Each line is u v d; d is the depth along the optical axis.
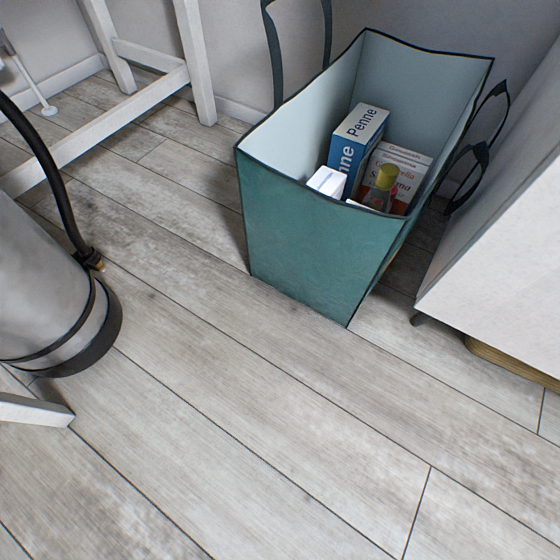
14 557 0.392
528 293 0.307
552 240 0.255
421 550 0.393
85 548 0.396
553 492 0.424
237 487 0.430
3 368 0.520
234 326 0.557
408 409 0.481
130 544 0.398
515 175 0.277
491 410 0.480
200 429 0.469
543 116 0.291
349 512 0.414
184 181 0.762
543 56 0.471
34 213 0.708
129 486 0.431
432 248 0.647
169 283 0.606
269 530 0.404
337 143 0.560
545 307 0.308
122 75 0.927
